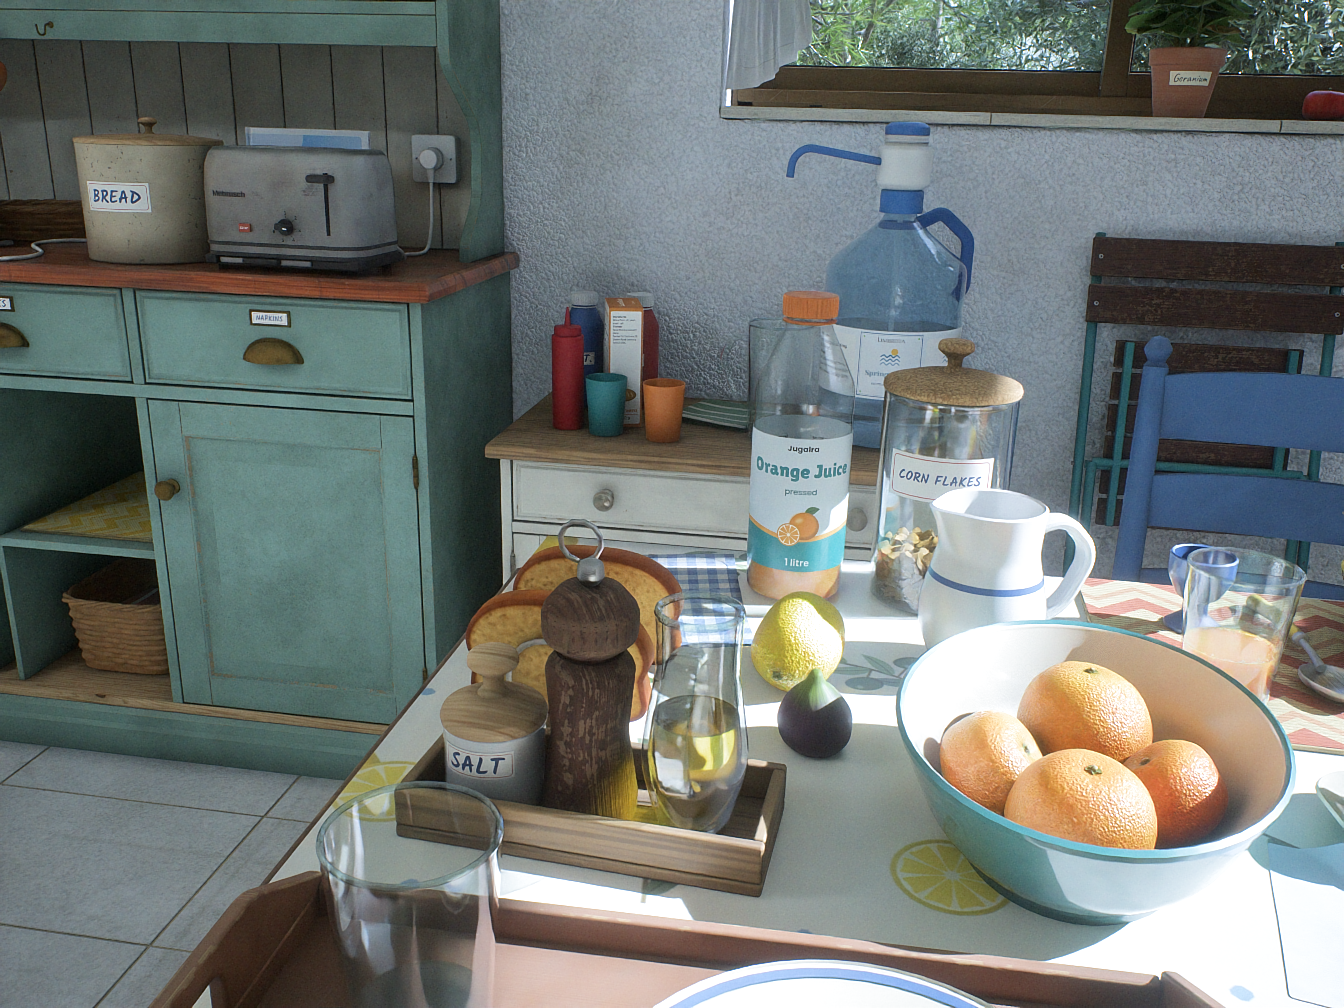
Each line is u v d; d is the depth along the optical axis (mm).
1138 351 2044
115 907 1737
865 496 1842
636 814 649
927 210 2091
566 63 2116
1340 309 1980
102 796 2018
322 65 2165
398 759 713
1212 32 2007
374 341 1831
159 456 1958
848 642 892
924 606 830
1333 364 2061
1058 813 567
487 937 550
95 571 2356
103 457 2354
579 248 2217
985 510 851
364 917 559
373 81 2158
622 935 540
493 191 2135
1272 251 1988
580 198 2188
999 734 632
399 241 2245
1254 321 2003
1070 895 542
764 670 793
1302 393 1331
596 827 604
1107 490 2092
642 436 1971
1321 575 2179
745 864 589
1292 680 840
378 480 1912
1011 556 790
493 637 744
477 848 626
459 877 604
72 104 2267
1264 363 2015
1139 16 1986
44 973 1602
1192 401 1363
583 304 2098
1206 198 2011
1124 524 1398
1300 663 868
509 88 2146
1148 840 567
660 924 536
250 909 492
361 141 2054
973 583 797
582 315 2101
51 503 2211
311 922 554
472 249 2045
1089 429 2164
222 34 1914
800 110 2054
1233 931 580
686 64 2082
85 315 1899
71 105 2268
